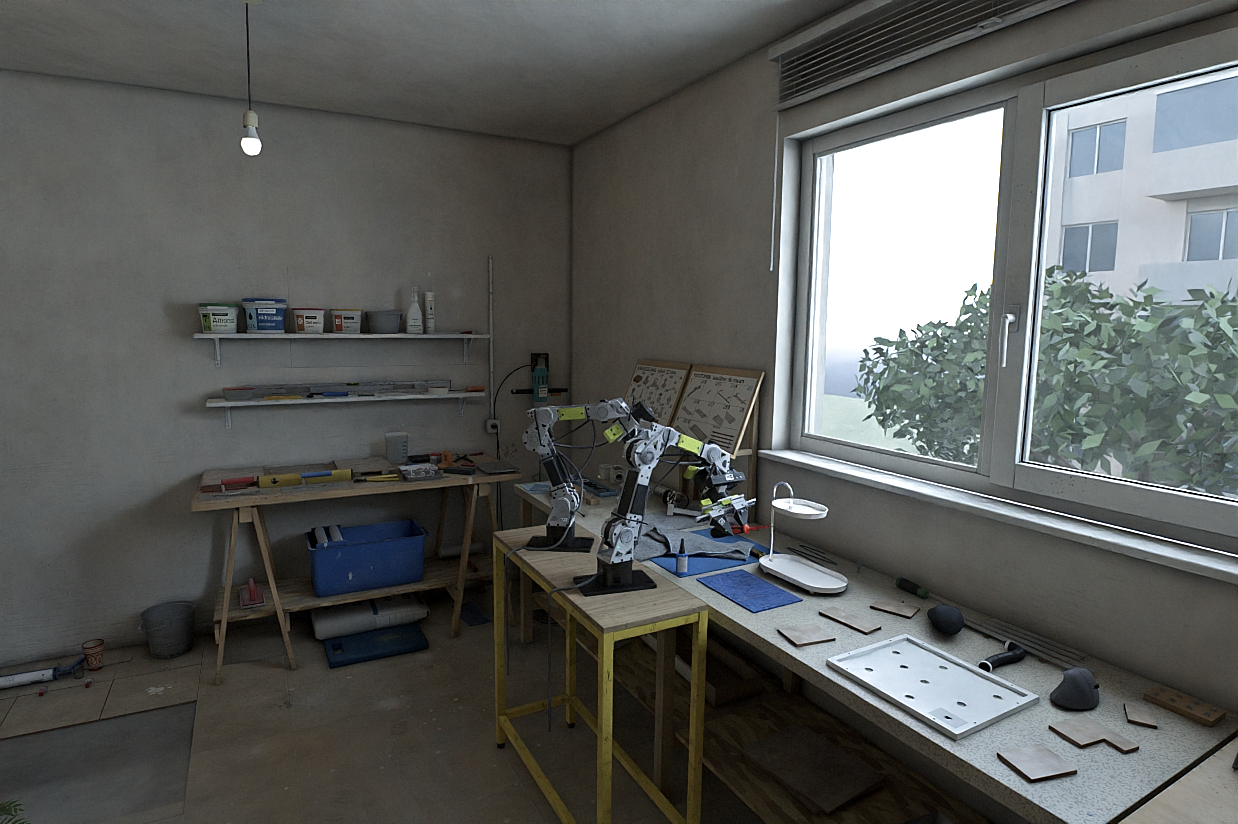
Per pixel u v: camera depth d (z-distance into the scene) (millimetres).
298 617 3482
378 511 3619
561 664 3063
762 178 2499
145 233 2979
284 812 2088
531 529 2391
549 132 3617
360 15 2227
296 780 2239
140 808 2091
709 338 2836
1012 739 1237
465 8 2176
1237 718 1295
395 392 3538
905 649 1584
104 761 2311
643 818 2101
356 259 3420
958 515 1861
